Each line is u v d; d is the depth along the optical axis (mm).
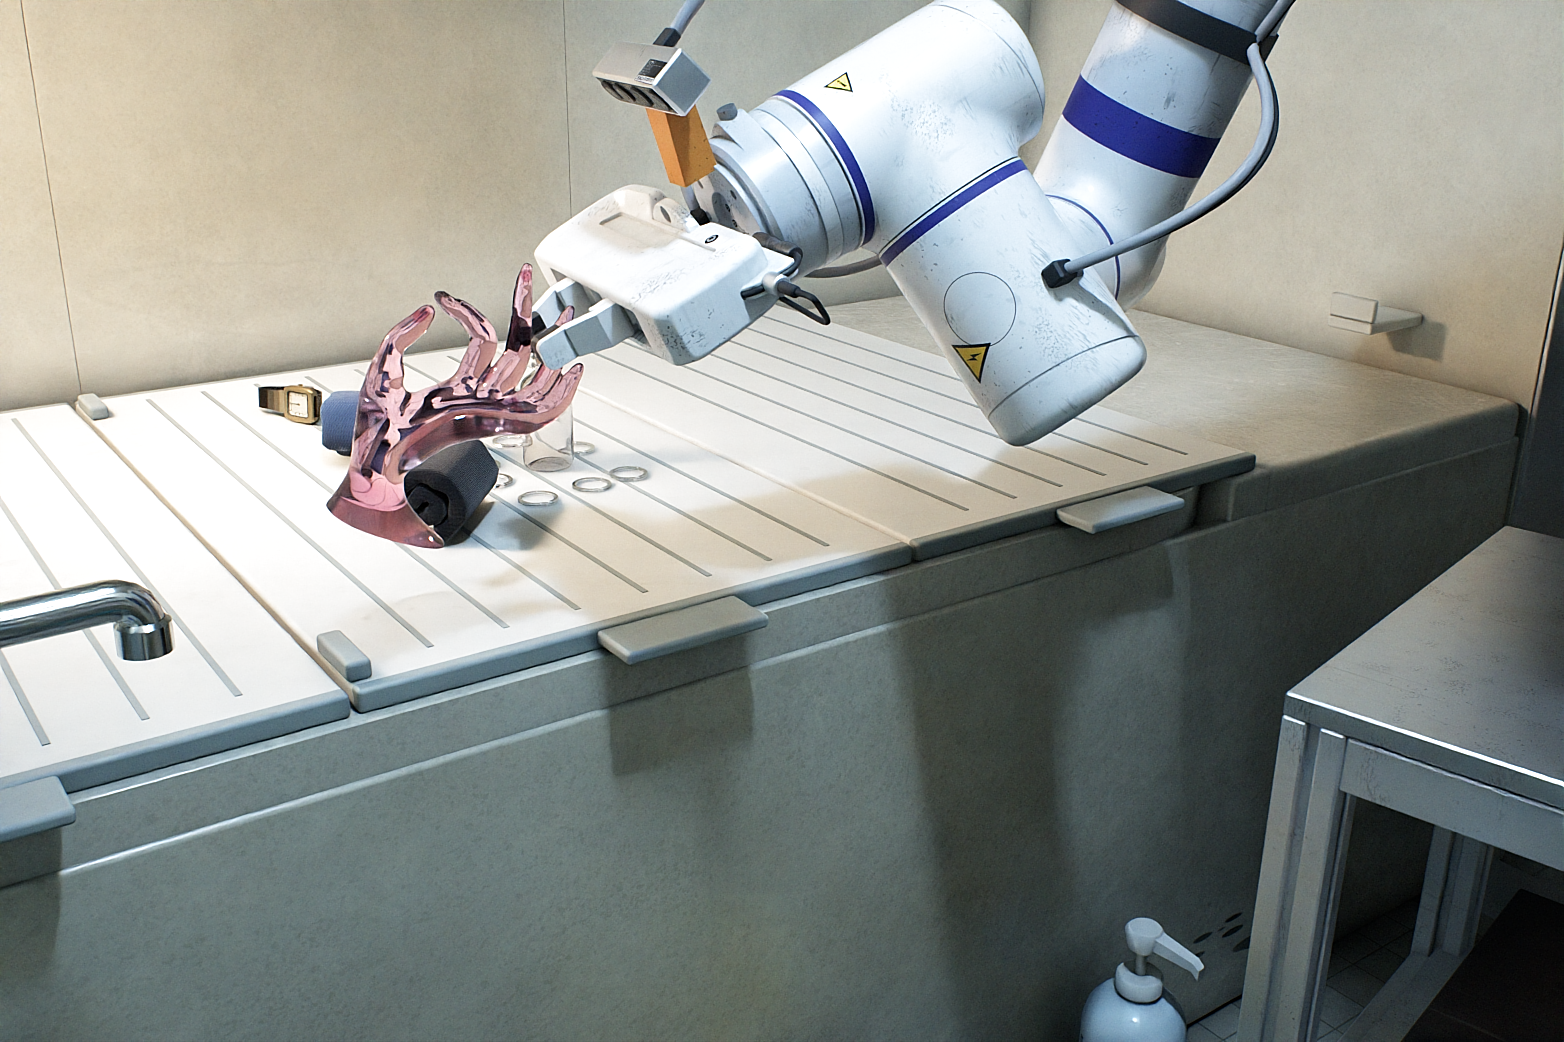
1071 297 844
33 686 819
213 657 856
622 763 926
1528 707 908
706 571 982
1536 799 837
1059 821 1204
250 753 782
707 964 1019
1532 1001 1072
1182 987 1388
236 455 1200
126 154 1319
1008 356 848
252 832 793
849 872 1076
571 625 902
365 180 1449
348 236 1455
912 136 840
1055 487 1149
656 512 1088
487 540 1032
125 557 994
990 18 859
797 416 1320
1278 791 945
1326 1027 1422
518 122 1523
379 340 1504
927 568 1035
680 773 955
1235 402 1430
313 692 816
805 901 1058
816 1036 1107
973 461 1207
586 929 948
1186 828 1315
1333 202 1577
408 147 1464
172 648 651
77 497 1102
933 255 850
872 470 1181
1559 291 1406
